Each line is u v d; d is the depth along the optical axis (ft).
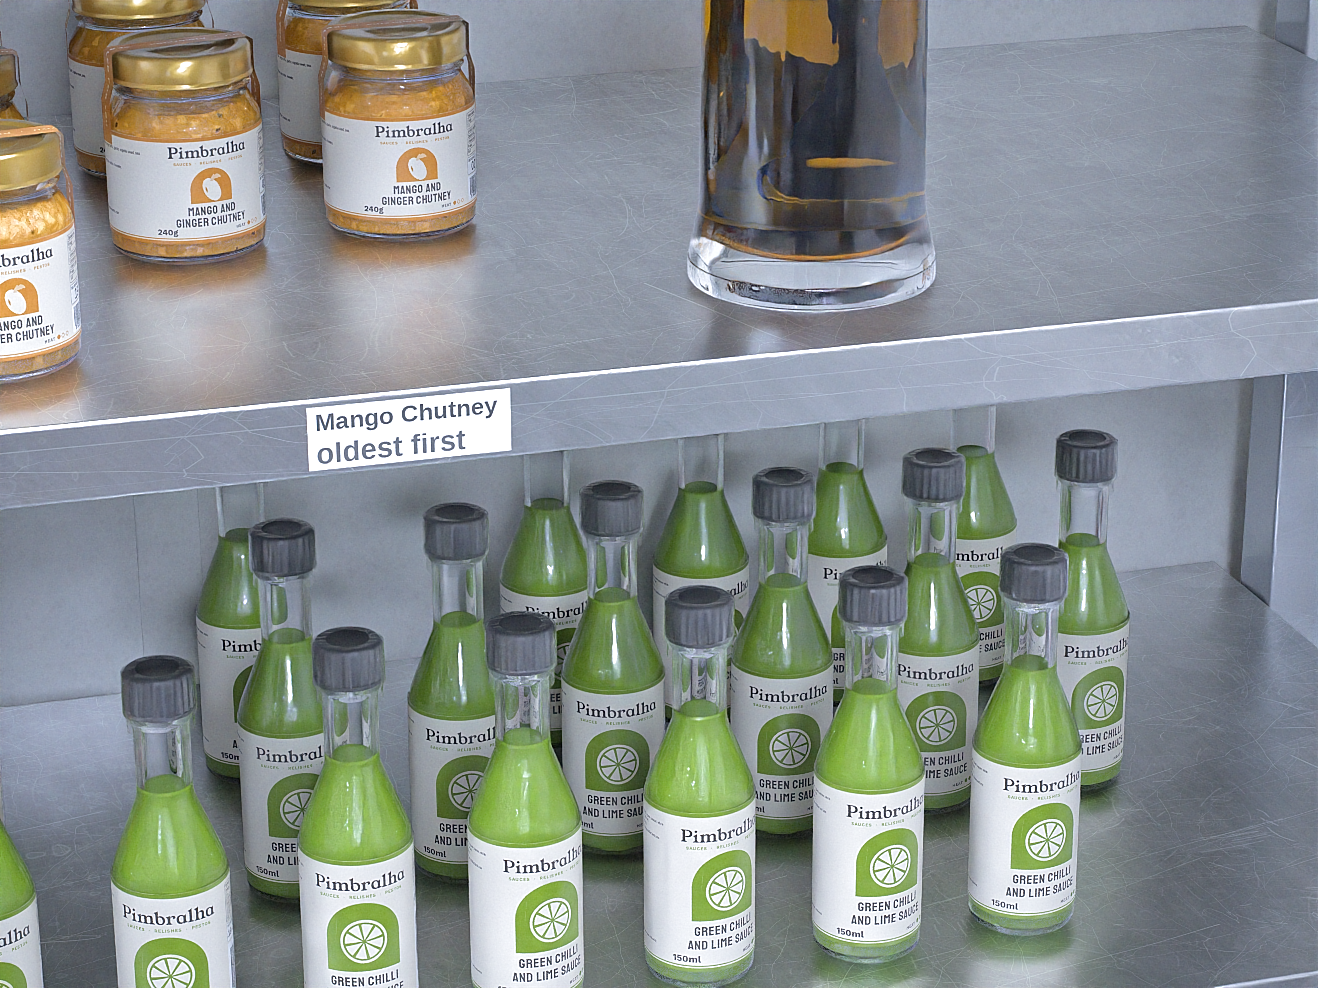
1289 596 5.889
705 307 4.264
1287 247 4.500
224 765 5.209
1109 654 5.106
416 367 4.049
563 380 4.025
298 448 3.957
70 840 5.048
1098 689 5.119
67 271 4.006
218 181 4.405
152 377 4.018
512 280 4.375
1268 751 5.322
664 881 4.567
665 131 5.075
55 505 5.422
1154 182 4.801
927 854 4.995
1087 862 4.968
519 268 4.424
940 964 4.682
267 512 5.532
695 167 4.884
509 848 4.434
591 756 4.931
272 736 4.753
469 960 4.698
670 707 5.398
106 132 4.426
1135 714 5.454
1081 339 4.207
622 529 4.829
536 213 4.665
